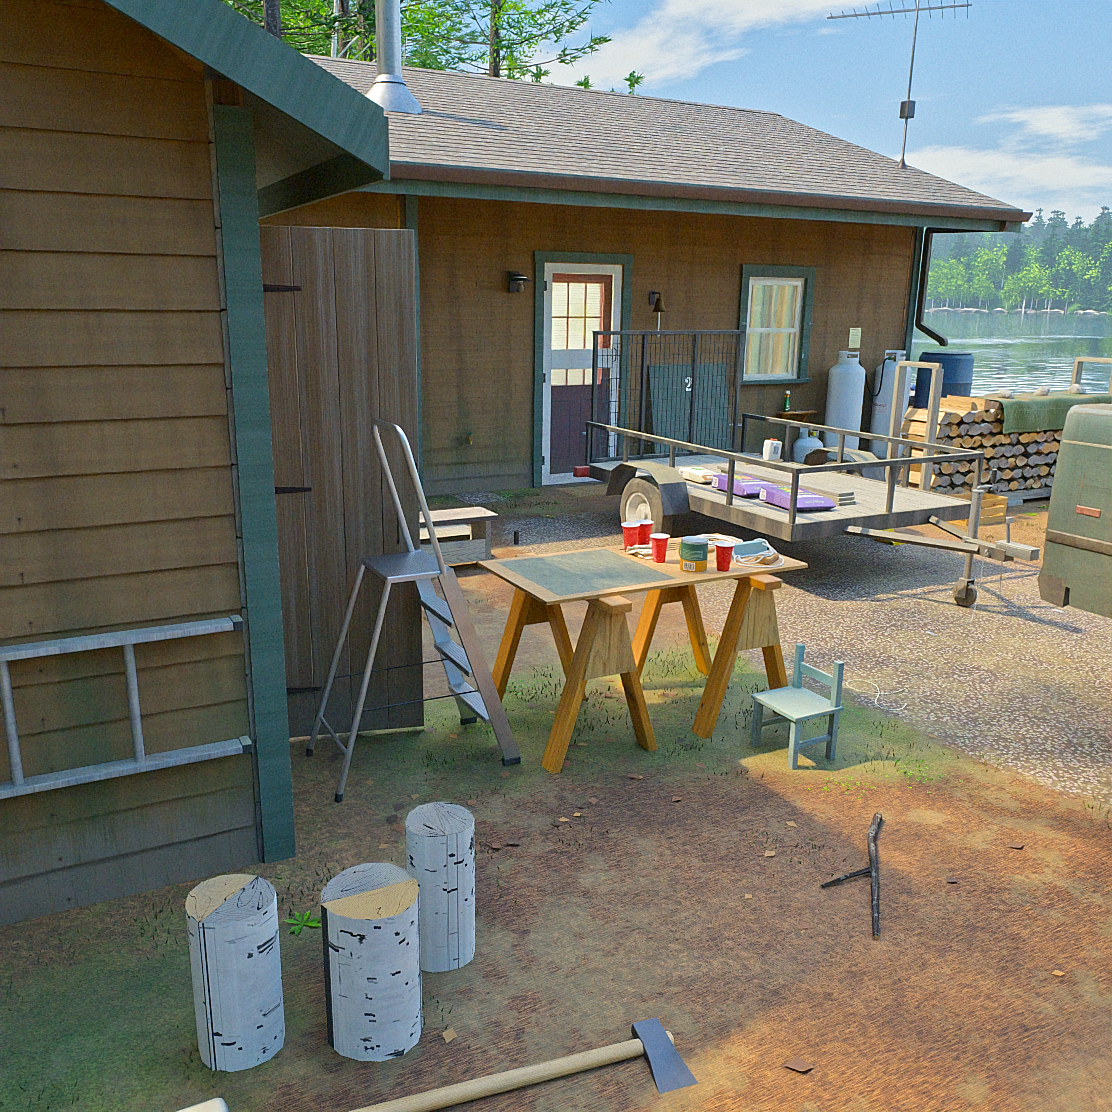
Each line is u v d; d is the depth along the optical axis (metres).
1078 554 3.963
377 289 3.557
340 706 3.924
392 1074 2.243
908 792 3.569
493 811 3.401
